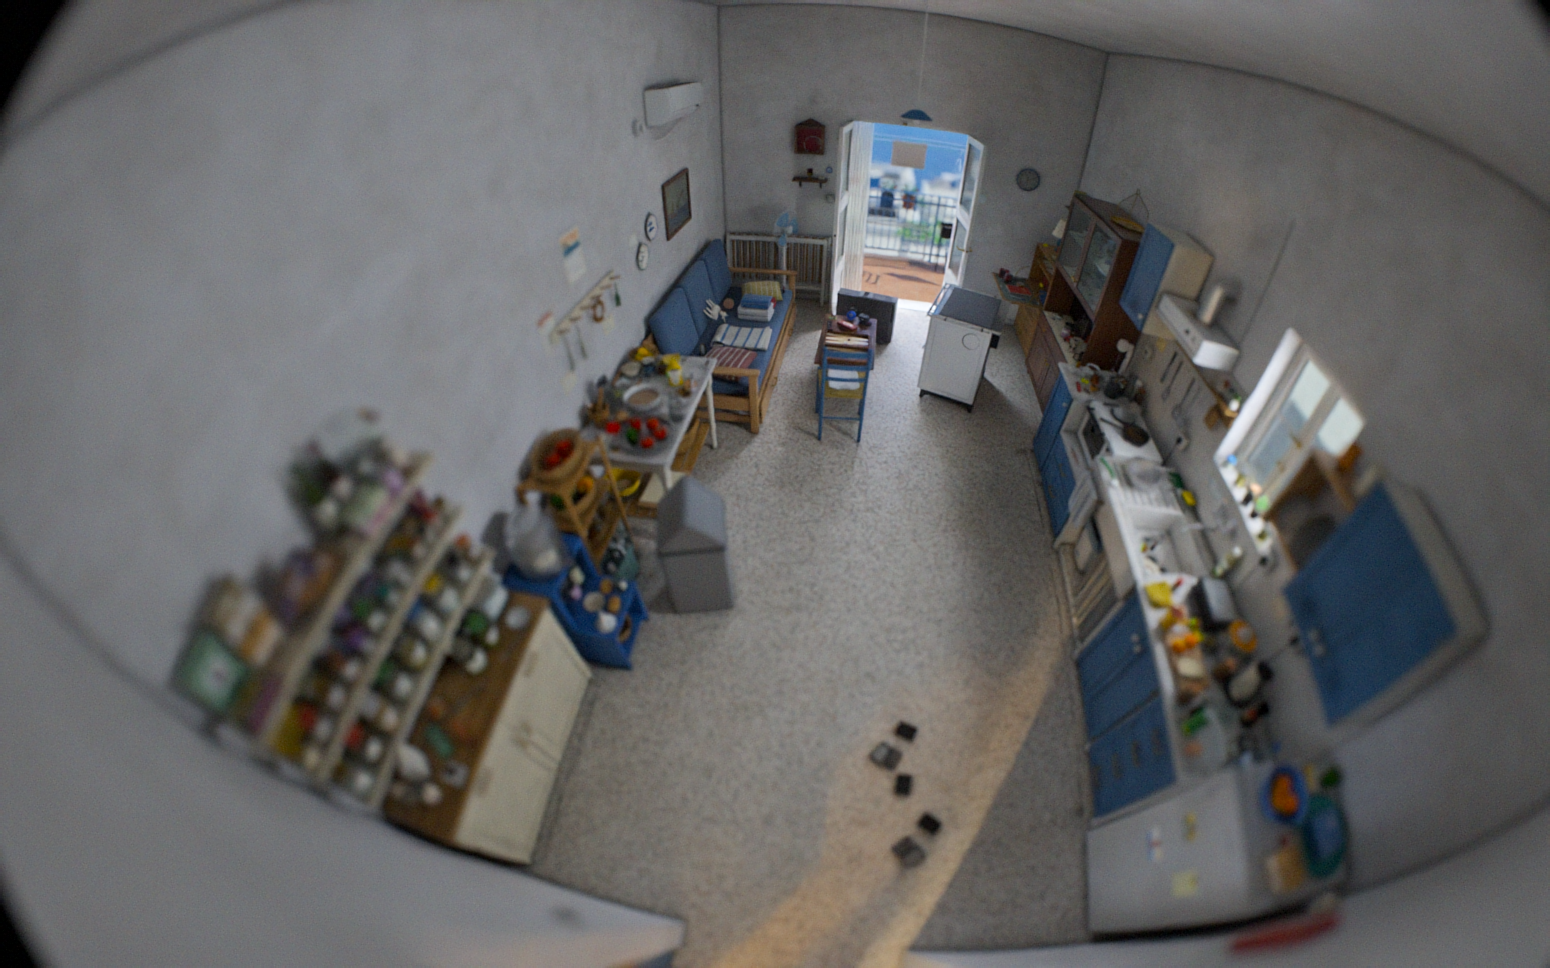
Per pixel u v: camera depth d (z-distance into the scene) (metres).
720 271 4.883
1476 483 0.772
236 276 0.789
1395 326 1.129
